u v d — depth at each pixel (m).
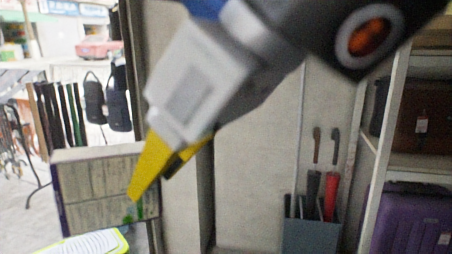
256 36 0.137
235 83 0.121
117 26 1.206
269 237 1.591
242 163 1.474
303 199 1.433
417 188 1.070
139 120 1.319
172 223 1.528
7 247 1.700
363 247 1.010
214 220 1.840
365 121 1.260
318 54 0.102
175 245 1.577
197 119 0.136
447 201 1.037
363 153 1.310
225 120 0.161
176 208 1.486
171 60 0.135
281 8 0.100
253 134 1.406
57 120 1.830
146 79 1.275
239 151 1.455
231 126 1.420
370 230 0.981
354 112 1.232
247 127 1.401
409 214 1.008
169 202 1.484
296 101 1.303
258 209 1.546
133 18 1.131
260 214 1.554
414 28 0.101
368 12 0.092
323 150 1.350
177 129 0.144
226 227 1.638
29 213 2.033
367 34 0.097
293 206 1.333
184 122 0.140
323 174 1.391
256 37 0.137
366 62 0.107
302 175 1.418
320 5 0.093
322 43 0.099
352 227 1.450
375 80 1.116
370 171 1.330
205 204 1.608
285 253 1.323
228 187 1.543
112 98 1.662
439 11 0.099
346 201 1.367
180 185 1.430
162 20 1.171
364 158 1.316
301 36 0.100
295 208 1.461
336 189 1.253
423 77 1.147
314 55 0.102
